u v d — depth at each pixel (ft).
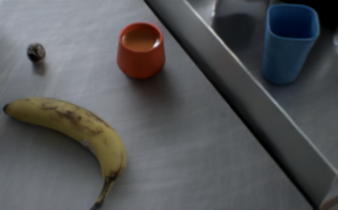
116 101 2.574
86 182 2.314
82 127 2.339
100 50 2.768
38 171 2.342
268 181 2.329
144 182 2.318
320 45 2.810
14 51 2.755
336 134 2.480
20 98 2.468
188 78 2.665
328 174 2.134
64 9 2.943
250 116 2.507
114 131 2.355
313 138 2.465
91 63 2.714
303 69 2.711
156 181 2.321
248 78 2.394
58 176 2.329
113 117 2.519
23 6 2.952
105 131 2.330
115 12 2.935
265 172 2.355
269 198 2.281
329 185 2.157
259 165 2.376
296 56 2.465
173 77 2.668
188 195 2.284
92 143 2.321
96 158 2.385
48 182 2.311
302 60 2.502
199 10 2.953
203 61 2.716
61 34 2.831
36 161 2.372
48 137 2.447
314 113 2.549
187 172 2.350
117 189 2.296
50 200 2.261
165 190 2.296
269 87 2.639
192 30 2.694
